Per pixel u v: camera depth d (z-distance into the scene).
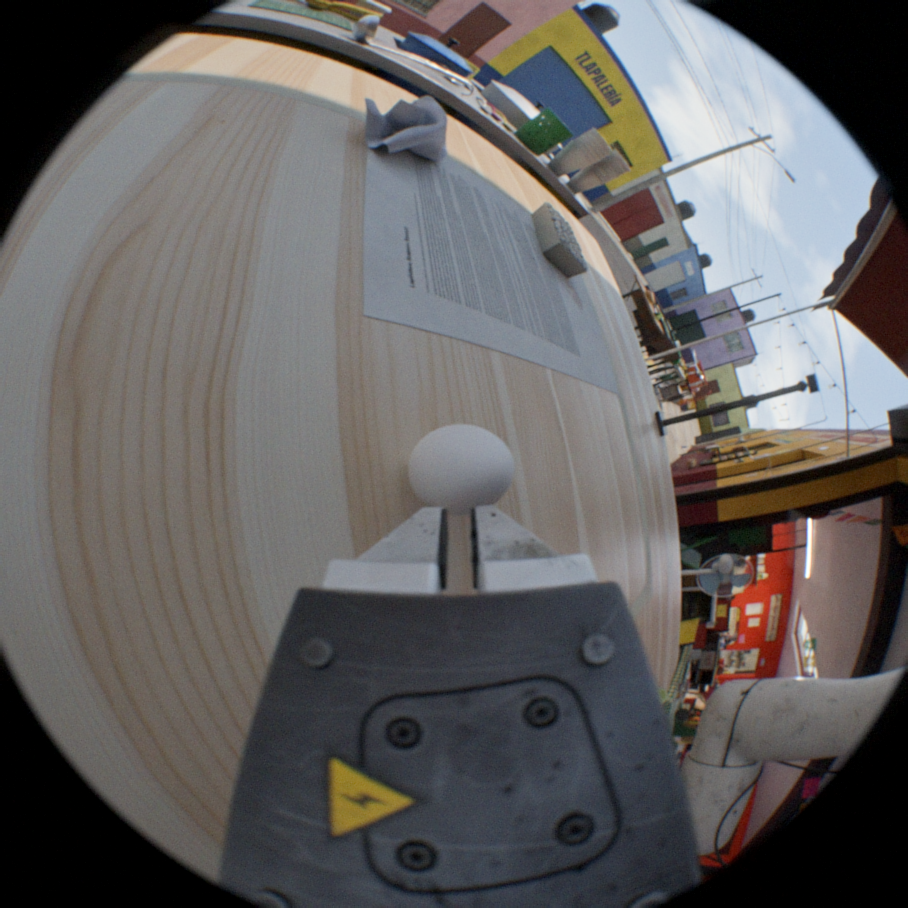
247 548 0.101
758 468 2.458
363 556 0.086
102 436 0.064
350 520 0.134
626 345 0.577
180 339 0.092
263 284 0.121
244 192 0.113
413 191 0.214
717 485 1.998
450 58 0.331
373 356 0.160
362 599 0.058
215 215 0.101
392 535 0.097
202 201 0.095
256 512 0.107
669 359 2.508
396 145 0.185
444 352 0.197
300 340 0.133
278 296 0.127
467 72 0.393
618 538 0.338
